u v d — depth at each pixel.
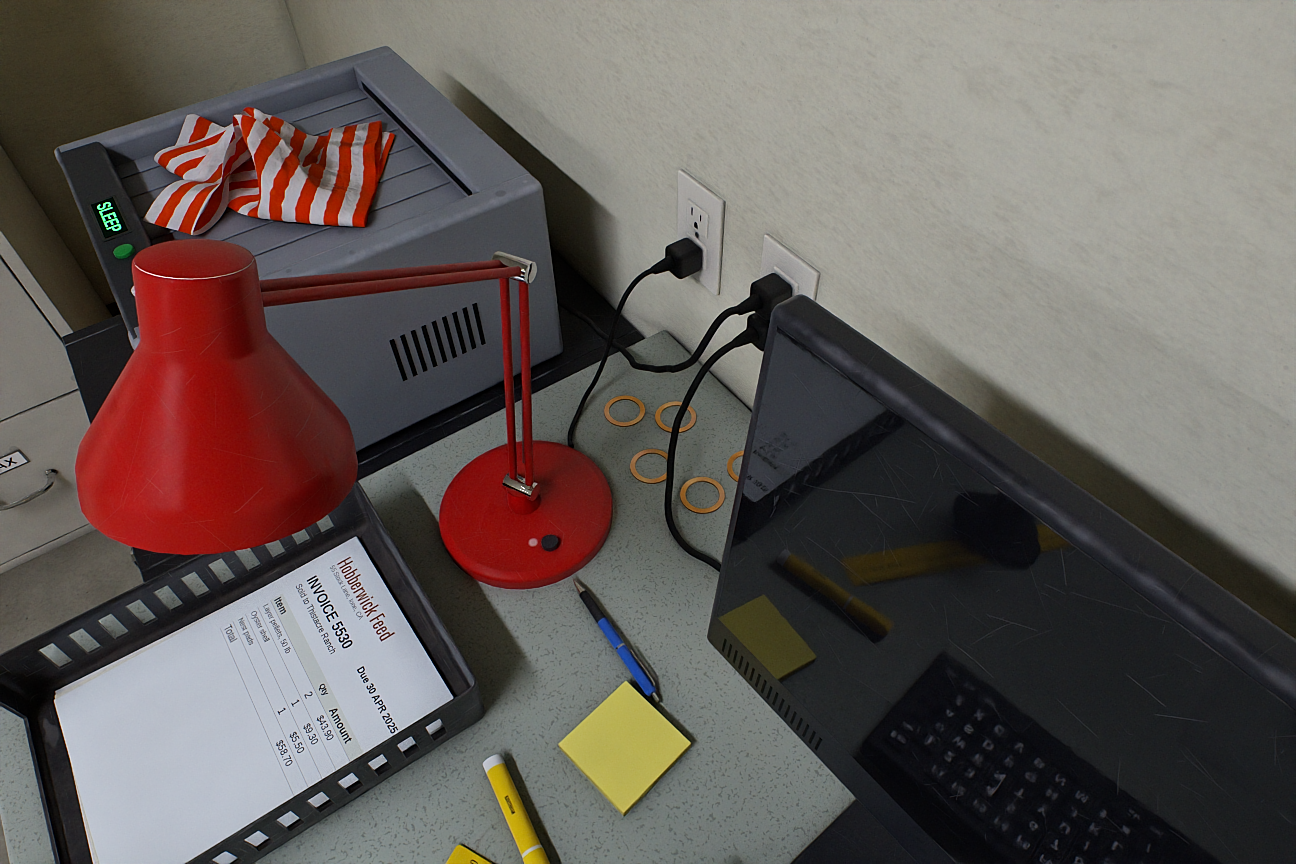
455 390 0.957
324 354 0.819
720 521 0.815
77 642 0.737
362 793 0.646
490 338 0.938
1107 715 0.349
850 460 0.409
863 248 0.648
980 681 0.404
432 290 0.848
